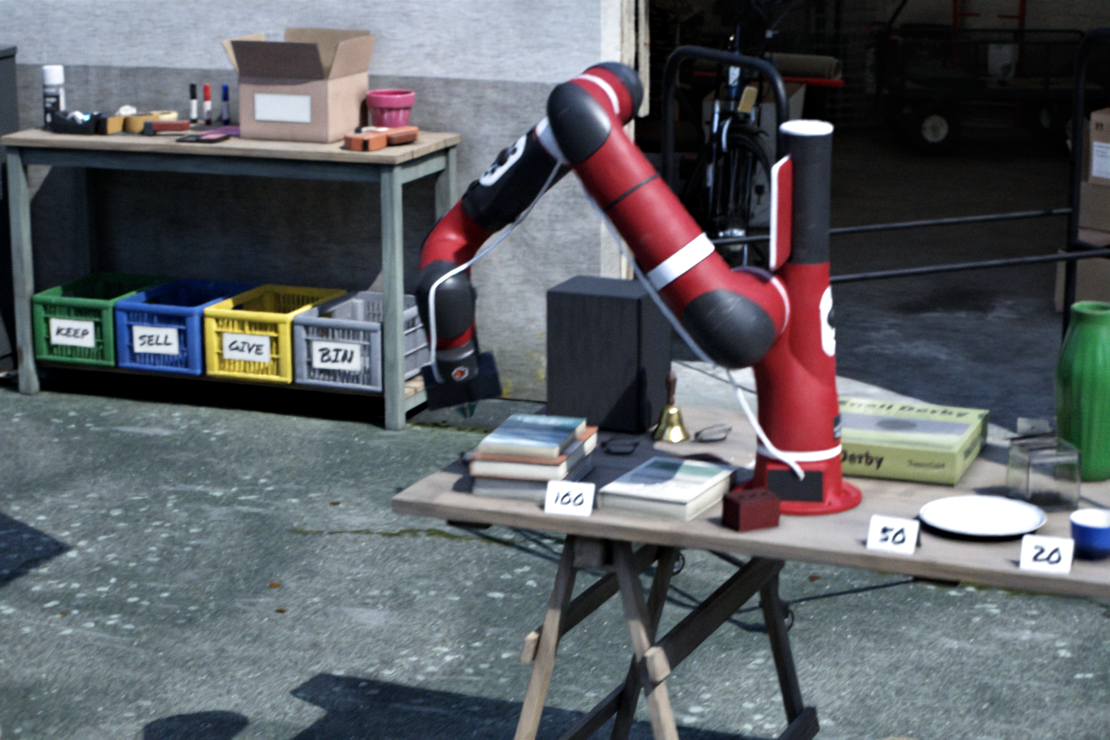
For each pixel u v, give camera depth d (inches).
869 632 233.55
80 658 227.88
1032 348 338.33
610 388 183.29
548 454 167.82
